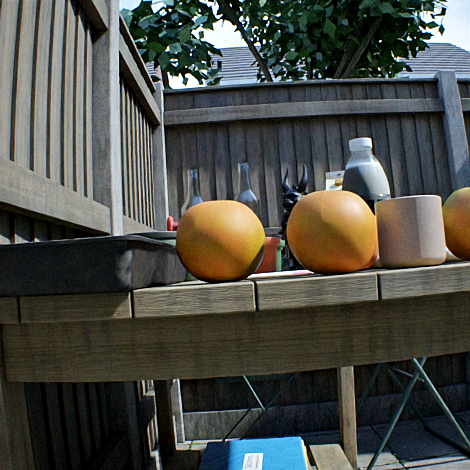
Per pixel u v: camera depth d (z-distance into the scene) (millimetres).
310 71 6738
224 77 11009
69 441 961
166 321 496
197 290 459
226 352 493
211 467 1207
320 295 459
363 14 5175
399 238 523
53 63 1036
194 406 2351
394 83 2507
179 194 2443
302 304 458
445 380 2361
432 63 11787
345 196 502
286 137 2468
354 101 2442
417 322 496
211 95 2482
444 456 1804
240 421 2117
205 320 496
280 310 497
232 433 2318
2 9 767
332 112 2436
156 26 4463
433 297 498
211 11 6436
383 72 6360
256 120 2466
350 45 5975
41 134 973
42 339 493
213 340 494
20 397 521
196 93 2483
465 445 1876
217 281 527
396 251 525
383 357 493
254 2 6055
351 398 1531
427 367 2365
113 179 1365
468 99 2447
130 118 1905
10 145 829
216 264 508
